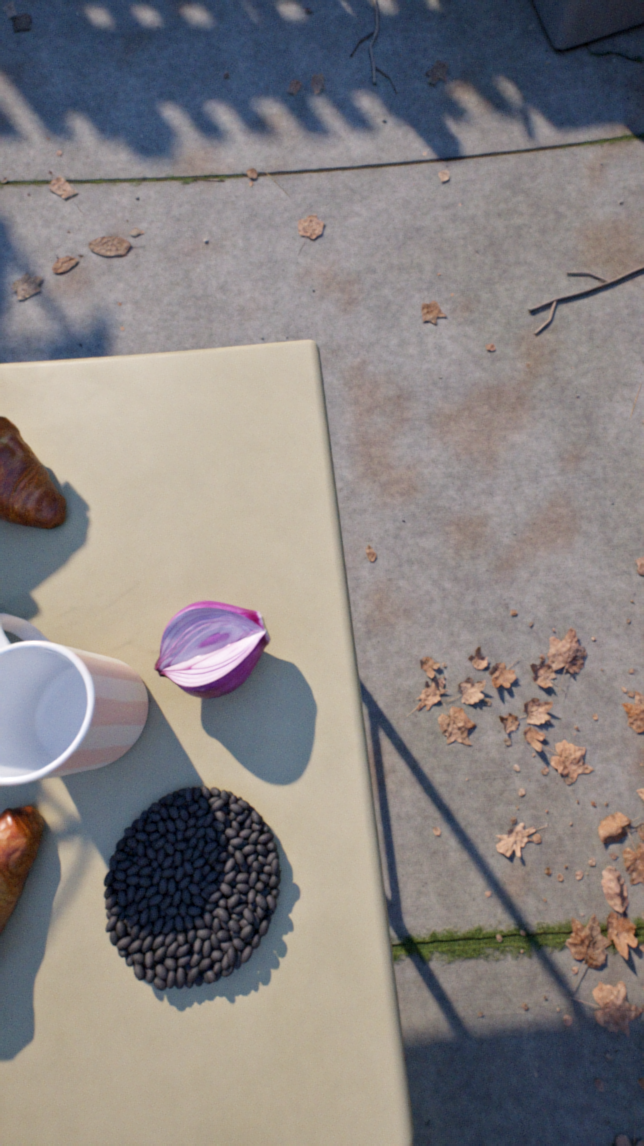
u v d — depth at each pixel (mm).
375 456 1290
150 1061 385
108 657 428
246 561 475
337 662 451
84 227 1460
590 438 1299
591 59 1589
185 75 1587
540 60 1591
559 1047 995
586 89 1564
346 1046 386
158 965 387
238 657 401
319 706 442
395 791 1098
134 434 507
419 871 1061
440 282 1415
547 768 1105
